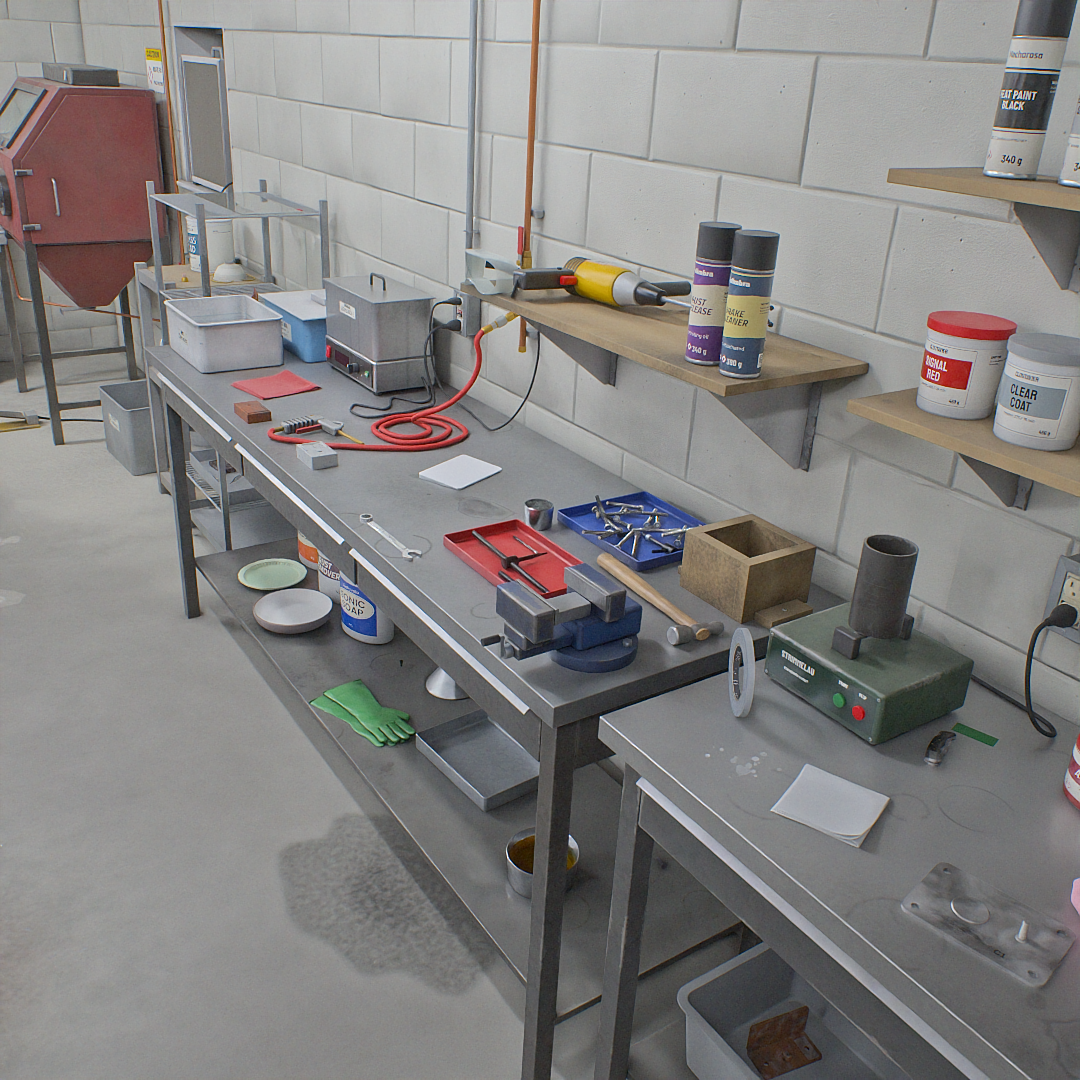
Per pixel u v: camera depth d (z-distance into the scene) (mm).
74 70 4481
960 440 1388
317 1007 2103
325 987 2149
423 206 2885
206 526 3894
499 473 2346
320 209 3331
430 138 2783
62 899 2329
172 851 2483
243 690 3111
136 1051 1991
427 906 2365
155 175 4643
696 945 2042
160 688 3098
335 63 3166
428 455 2426
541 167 2393
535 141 2397
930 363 1471
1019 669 1610
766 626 1762
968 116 1505
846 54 1658
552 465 2409
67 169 4442
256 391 2773
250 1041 2024
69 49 5632
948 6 1498
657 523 2073
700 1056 1740
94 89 4400
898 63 1584
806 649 1527
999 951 1129
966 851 1279
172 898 2348
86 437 4967
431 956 2236
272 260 3928
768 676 1623
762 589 1767
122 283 4923
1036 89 1283
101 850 2474
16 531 4008
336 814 2632
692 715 1515
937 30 1519
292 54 3415
